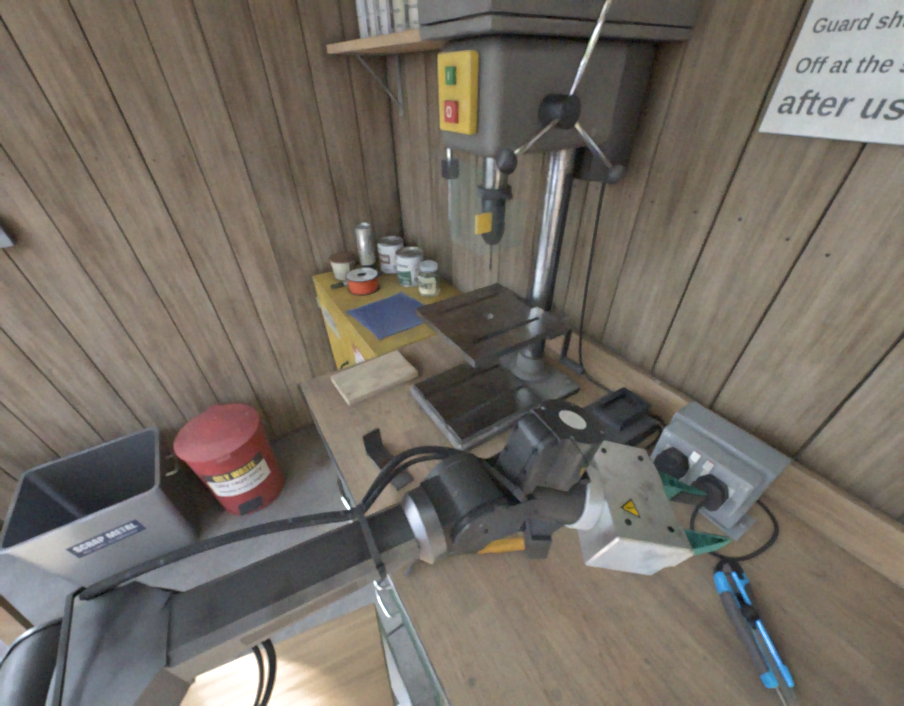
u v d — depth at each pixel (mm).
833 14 460
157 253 1299
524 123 518
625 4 494
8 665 209
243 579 238
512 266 1164
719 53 569
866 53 449
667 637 538
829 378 593
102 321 1314
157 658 204
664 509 334
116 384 1440
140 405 1528
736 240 635
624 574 606
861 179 492
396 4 981
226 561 1507
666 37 559
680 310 760
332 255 1569
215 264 1412
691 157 648
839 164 504
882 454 570
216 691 533
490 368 979
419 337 1228
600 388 963
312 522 258
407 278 1500
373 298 1444
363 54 1224
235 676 546
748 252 627
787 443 677
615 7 488
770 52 522
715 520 673
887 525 576
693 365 777
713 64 580
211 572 1474
